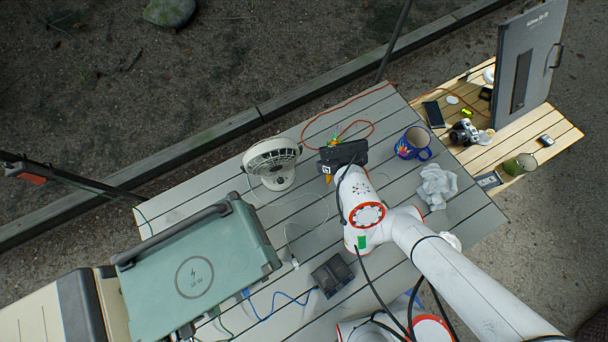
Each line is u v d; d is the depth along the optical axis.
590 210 1.449
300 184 0.797
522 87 1.046
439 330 0.534
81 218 1.490
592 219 1.430
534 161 1.009
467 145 1.093
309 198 0.780
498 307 0.294
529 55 0.979
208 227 0.543
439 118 1.158
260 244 0.538
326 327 0.651
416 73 1.841
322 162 0.642
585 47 1.902
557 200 1.474
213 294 0.494
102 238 1.439
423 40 1.872
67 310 0.608
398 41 1.824
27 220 1.379
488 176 0.993
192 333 0.565
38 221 1.376
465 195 0.774
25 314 0.609
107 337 0.634
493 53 1.898
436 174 0.753
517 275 1.330
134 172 1.473
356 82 1.822
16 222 1.376
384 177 0.801
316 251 0.722
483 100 1.205
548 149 1.104
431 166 0.800
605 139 1.614
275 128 1.688
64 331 0.593
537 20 0.925
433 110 1.175
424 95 1.223
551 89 1.766
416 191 0.782
